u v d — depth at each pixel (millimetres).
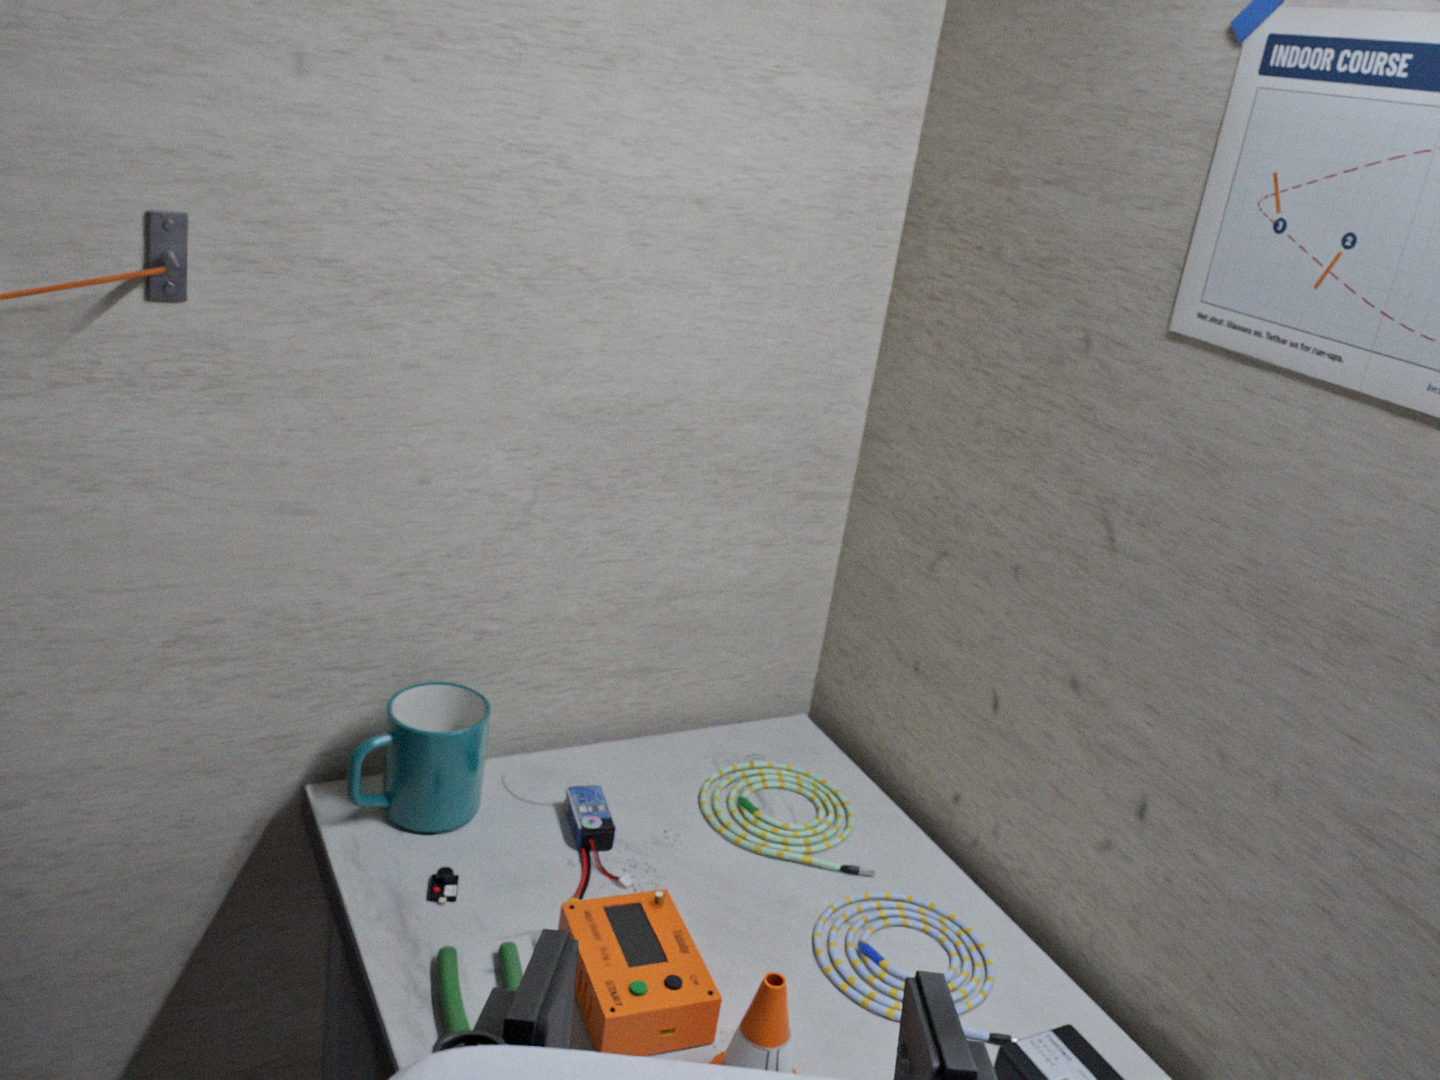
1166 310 854
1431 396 692
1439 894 697
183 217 828
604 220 974
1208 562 829
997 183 999
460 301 943
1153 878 877
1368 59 719
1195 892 845
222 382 882
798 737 1192
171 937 1018
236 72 816
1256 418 793
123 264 825
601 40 922
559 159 940
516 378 987
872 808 1096
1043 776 972
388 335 926
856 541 1186
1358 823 739
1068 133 930
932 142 1070
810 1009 851
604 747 1123
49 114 775
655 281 1014
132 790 958
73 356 830
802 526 1178
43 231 796
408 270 916
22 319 808
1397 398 709
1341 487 742
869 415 1162
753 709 1232
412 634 1024
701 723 1206
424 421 963
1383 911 726
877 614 1160
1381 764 725
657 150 974
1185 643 847
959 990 892
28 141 775
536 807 1021
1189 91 832
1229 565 814
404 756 943
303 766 1020
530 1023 203
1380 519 721
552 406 1010
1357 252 729
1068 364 936
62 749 921
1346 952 748
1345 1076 751
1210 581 828
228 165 834
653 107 960
